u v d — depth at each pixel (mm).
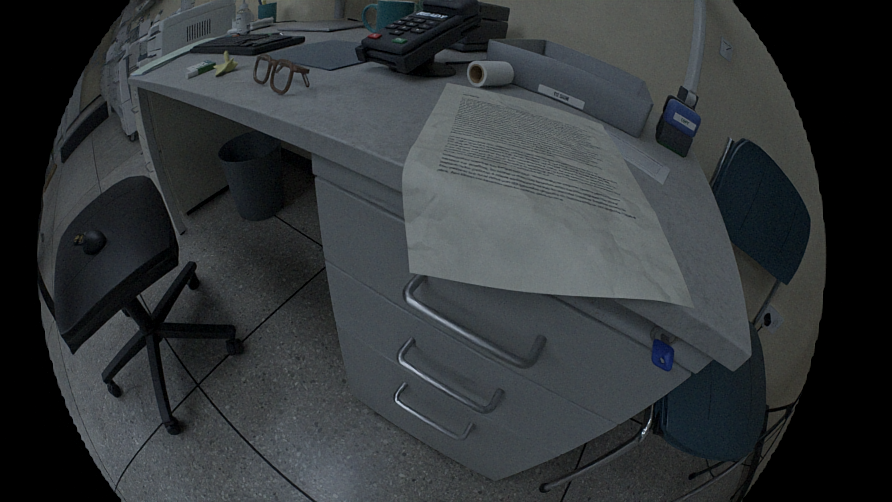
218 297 949
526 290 198
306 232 1214
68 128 2607
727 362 157
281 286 1025
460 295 311
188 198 1147
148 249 459
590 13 561
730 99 457
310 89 330
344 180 305
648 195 259
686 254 205
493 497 656
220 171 1249
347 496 620
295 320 947
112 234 445
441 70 416
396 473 682
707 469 582
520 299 272
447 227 219
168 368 732
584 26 593
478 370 374
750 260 620
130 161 1486
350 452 704
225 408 708
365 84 353
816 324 367
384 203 294
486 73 371
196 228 1150
